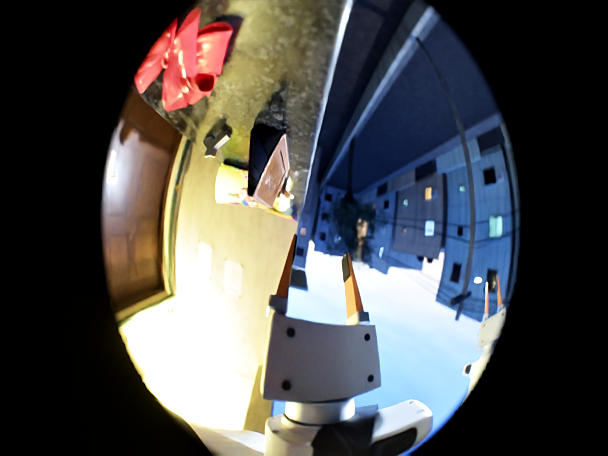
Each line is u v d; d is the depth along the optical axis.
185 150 0.995
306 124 0.118
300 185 0.327
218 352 1.068
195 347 1.019
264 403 0.656
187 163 1.110
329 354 0.077
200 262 1.104
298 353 0.072
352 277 0.154
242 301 1.141
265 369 0.058
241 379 1.027
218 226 1.142
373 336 0.094
